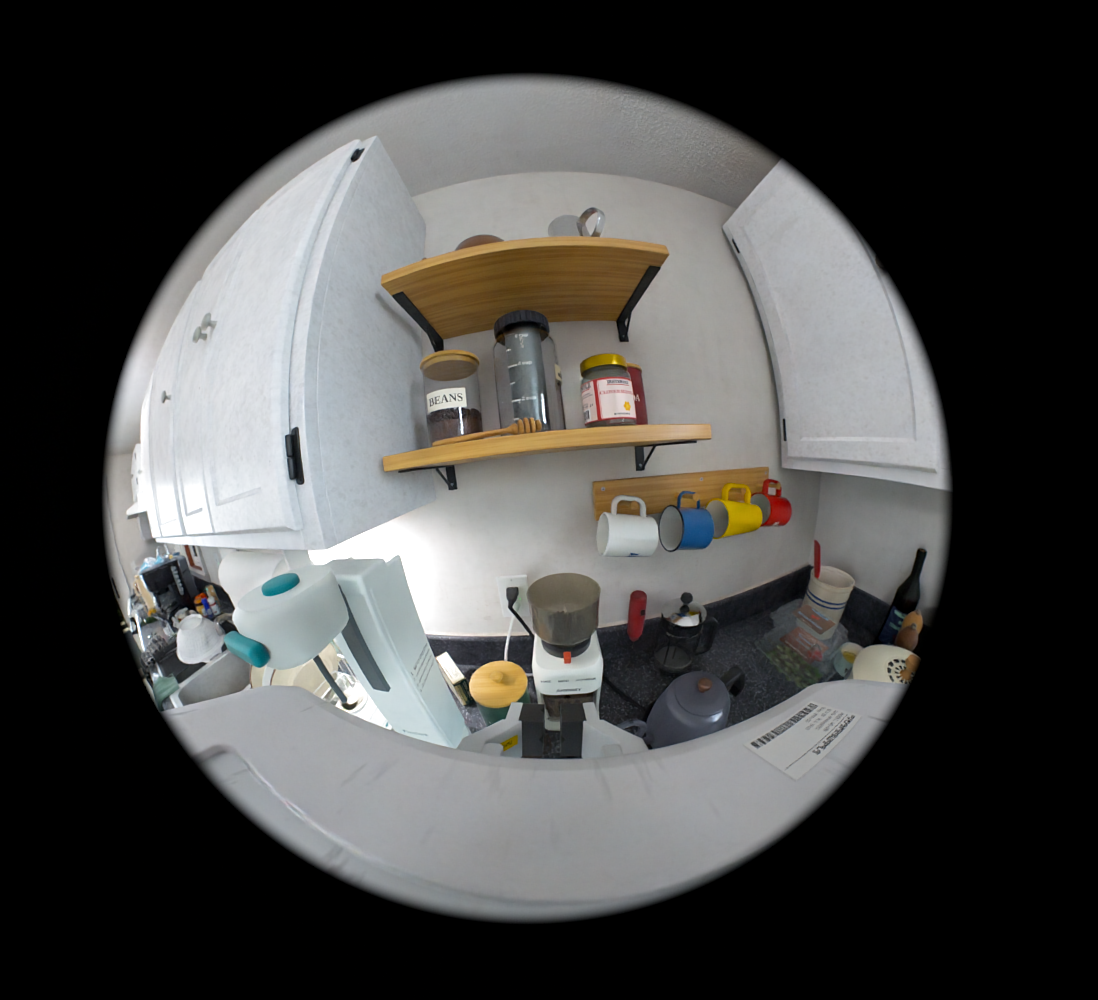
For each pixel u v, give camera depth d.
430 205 0.335
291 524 0.166
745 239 0.238
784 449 0.392
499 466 0.463
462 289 0.274
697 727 0.195
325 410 0.190
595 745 0.053
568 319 0.395
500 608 0.520
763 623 0.437
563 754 0.058
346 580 0.195
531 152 0.228
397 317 0.316
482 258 0.215
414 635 0.274
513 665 0.384
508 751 0.055
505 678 0.352
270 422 0.144
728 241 0.309
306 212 0.091
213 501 0.167
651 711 0.291
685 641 0.370
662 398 0.424
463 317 0.352
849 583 0.253
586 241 0.197
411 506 0.373
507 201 0.335
